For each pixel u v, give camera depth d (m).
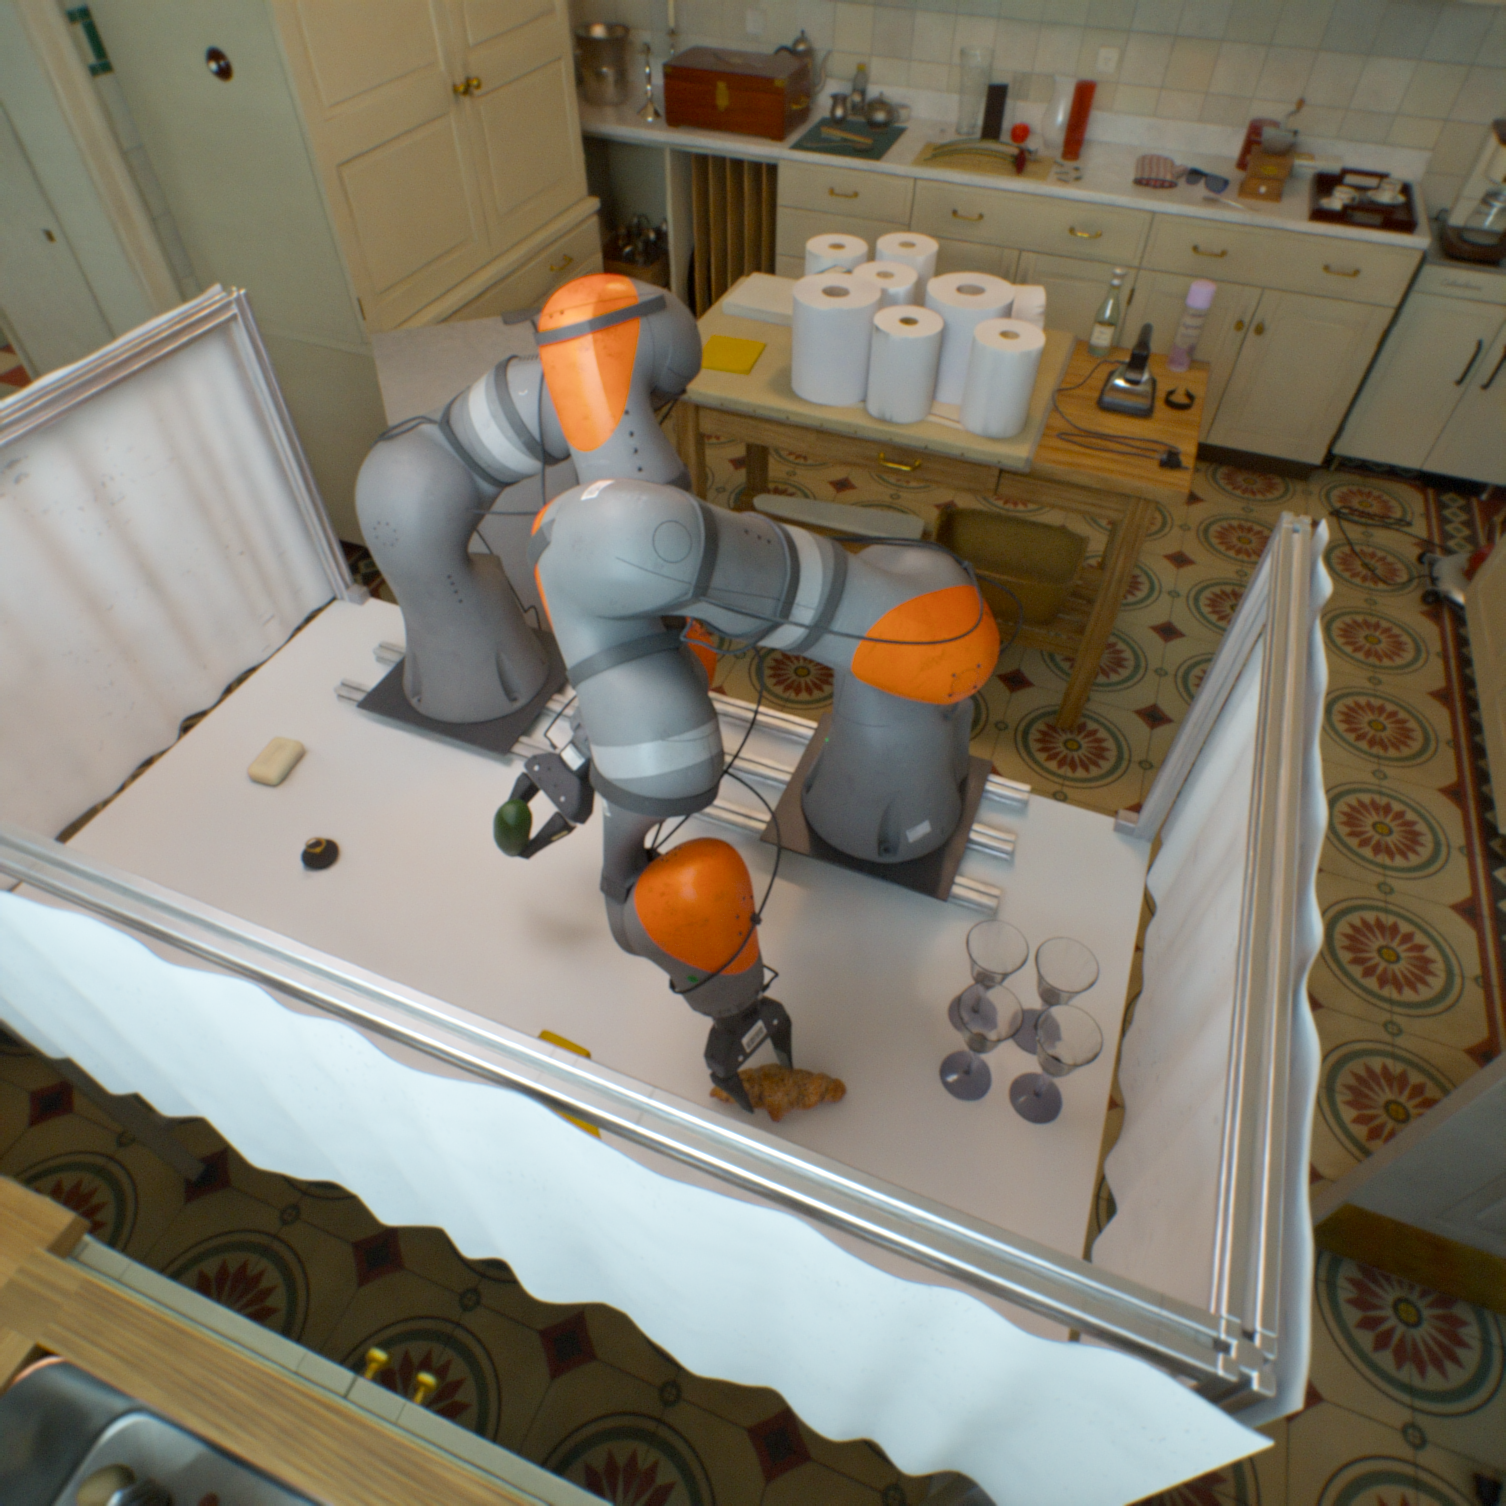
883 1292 0.590
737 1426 1.652
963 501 3.531
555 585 0.955
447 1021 0.671
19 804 1.396
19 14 2.073
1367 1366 1.725
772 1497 1.588
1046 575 2.878
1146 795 2.608
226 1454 1.037
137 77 2.254
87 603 1.399
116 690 1.478
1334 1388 1.702
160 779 1.546
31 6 2.074
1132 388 2.300
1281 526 1.080
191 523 1.514
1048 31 3.396
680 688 0.970
